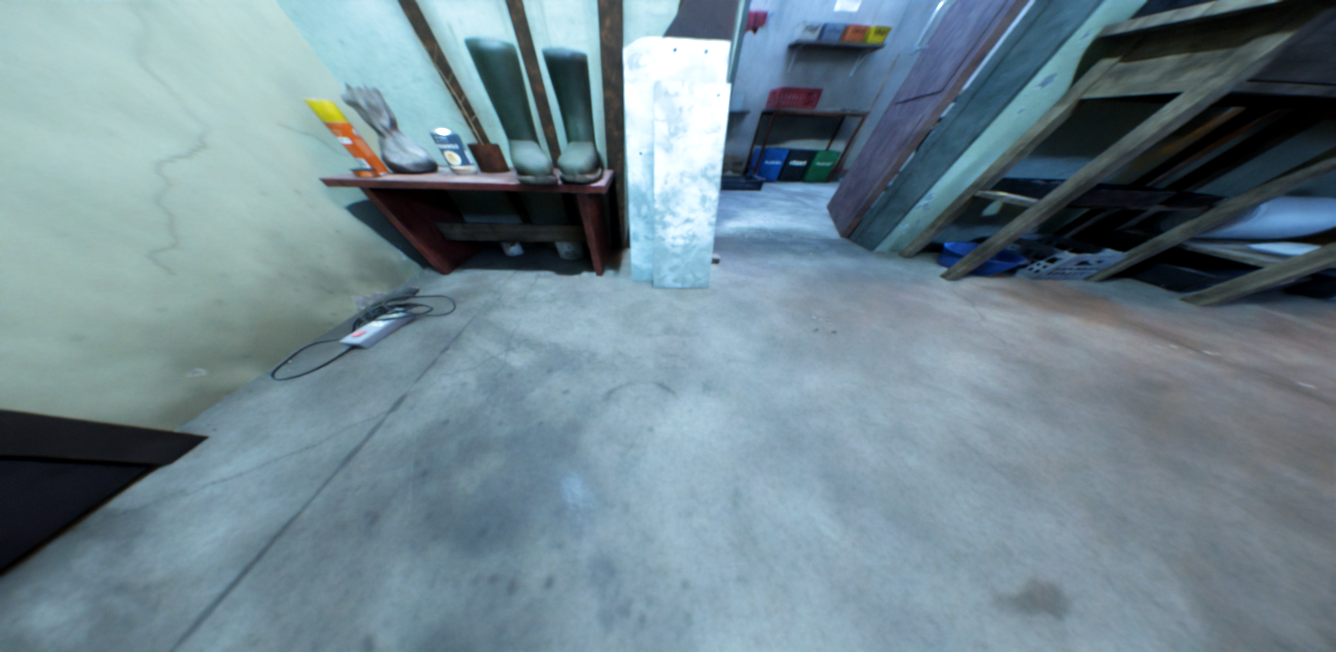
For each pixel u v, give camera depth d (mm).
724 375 590
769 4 2040
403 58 656
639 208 804
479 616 293
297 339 610
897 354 663
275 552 330
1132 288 1008
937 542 358
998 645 287
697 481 411
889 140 1219
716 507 384
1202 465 456
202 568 317
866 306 844
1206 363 671
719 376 587
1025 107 782
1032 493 412
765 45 2228
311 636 278
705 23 602
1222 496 416
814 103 2390
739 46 657
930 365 635
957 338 724
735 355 643
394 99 723
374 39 628
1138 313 860
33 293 348
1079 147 881
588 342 665
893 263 1134
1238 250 896
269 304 565
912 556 346
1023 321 802
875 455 453
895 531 367
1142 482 430
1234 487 428
